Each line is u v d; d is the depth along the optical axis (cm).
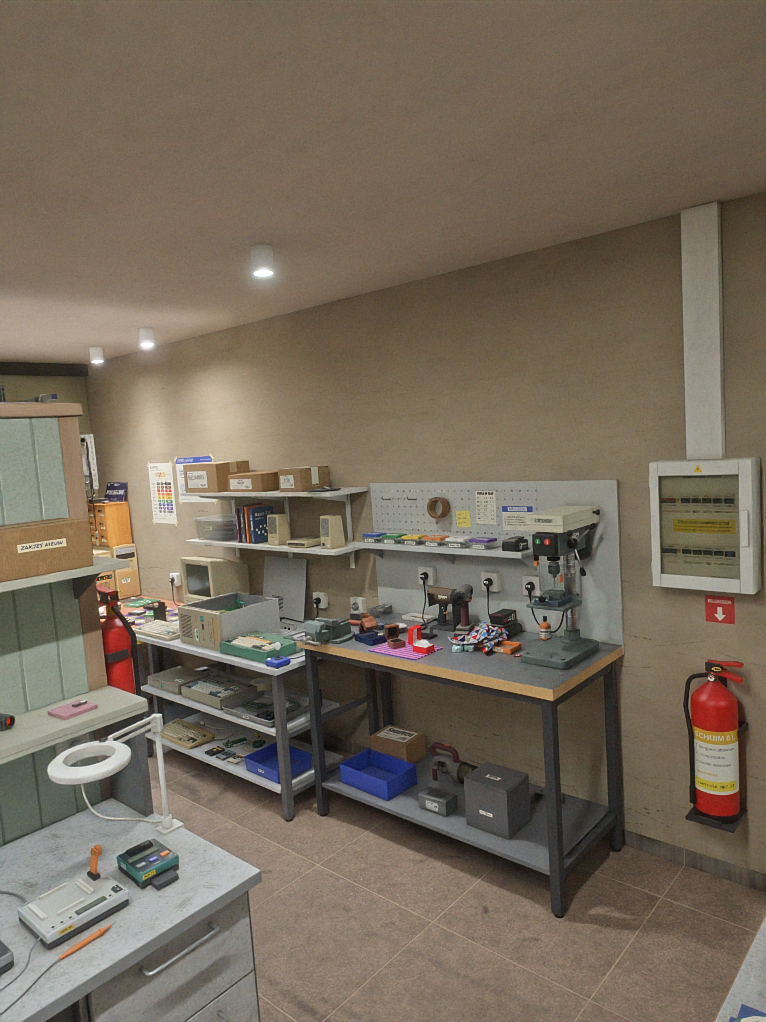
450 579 337.0
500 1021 212.1
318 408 384.7
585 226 260.8
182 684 391.0
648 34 133.8
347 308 361.9
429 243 269.1
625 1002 215.9
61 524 177.3
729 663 250.2
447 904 266.5
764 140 190.2
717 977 223.0
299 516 405.7
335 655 315.7
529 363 298.4
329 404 378.8
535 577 302.4
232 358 427.9
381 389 353.7
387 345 347.7
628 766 291.4
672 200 237.0
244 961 166.9
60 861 176.6
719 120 175.2
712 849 272.8
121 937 147.1
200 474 418.0
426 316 330.2
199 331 430.8
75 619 199.5
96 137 160.7
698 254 245.8
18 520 187.6
